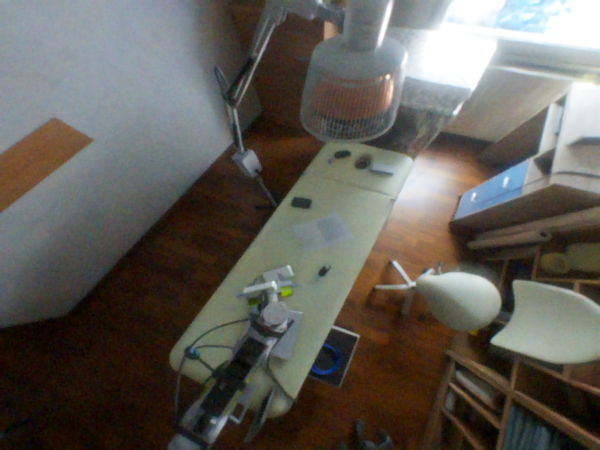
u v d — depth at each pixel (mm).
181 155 1537
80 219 1172
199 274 1526
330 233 926
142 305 1456
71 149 975
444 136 1947
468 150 1870
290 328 770
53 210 1045
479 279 947
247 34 1307
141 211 1487
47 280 1186
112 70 968
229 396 365
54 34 777
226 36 1366
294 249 905
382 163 1068
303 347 755
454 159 1838
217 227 1672
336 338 1130
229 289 849
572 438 668
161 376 1282
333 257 883
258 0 1177
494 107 1497
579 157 916
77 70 873
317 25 1123
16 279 1059
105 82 968
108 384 1277
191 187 1778
